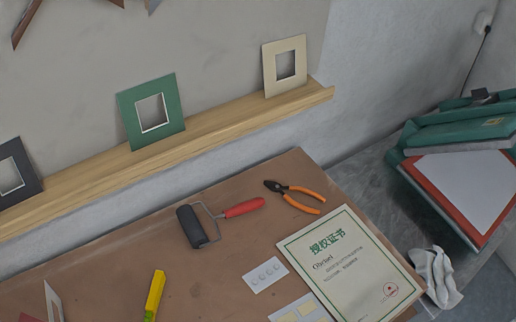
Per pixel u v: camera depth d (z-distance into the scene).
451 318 1.560
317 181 0.983
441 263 1.016
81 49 0.507
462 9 1.111
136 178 0.643
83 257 0.792
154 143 0.693
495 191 1.106
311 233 0.875
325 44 0.845
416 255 1.013
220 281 0.789
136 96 0.627
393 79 1.152
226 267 0.812
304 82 0.829
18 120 0.513
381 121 1.312
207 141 0.686
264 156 1.027
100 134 0.643
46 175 0.623
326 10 0.748
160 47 0.594
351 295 0.775
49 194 0.600
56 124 0.568
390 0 0.858
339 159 1.318
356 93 1.077
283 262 0.828
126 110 0.629
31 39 0.441
